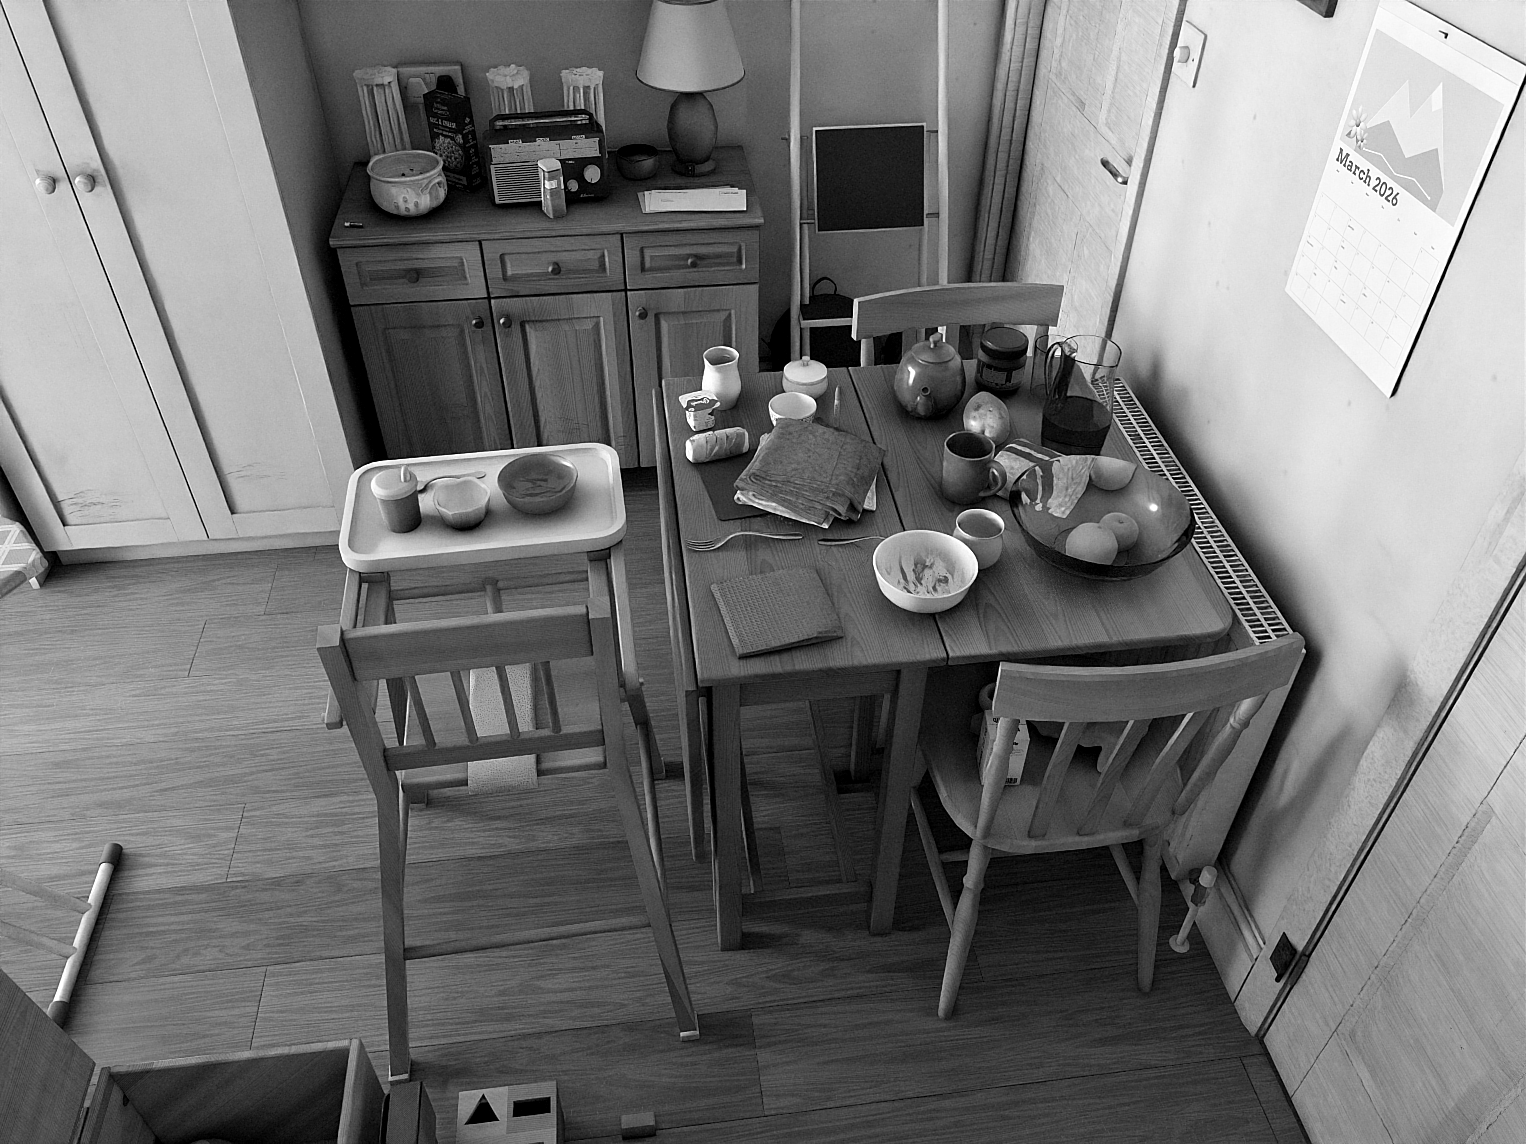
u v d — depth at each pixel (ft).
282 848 7.698
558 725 5.645
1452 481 4.784
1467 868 4.935
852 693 5.835
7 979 4.979
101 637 9.164
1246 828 6.701
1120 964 7.102
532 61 9.276
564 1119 6.388
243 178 7.790
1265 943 6.484
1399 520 5.137
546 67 9.319
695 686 5.525
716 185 9.240
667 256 8.952
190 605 9.444
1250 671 5.082
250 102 7.489
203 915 7.321
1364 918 5.643
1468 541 4.720
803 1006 6.889
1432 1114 5.269
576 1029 6.774
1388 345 5.083
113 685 8.782
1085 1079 6.569
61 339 8.385
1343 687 5.652
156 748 8.328
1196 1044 6.727
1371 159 5.102
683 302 9.217
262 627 9.258
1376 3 5.016
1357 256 5.249
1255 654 5.038
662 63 8.665
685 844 7.739
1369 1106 5.727
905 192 9.695
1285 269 5.860
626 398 9.719
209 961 7.085
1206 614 5.816
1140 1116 6.417
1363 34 5.118
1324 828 5.911
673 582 6.088
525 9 9.025
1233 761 6.265
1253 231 6.126
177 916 7.315
